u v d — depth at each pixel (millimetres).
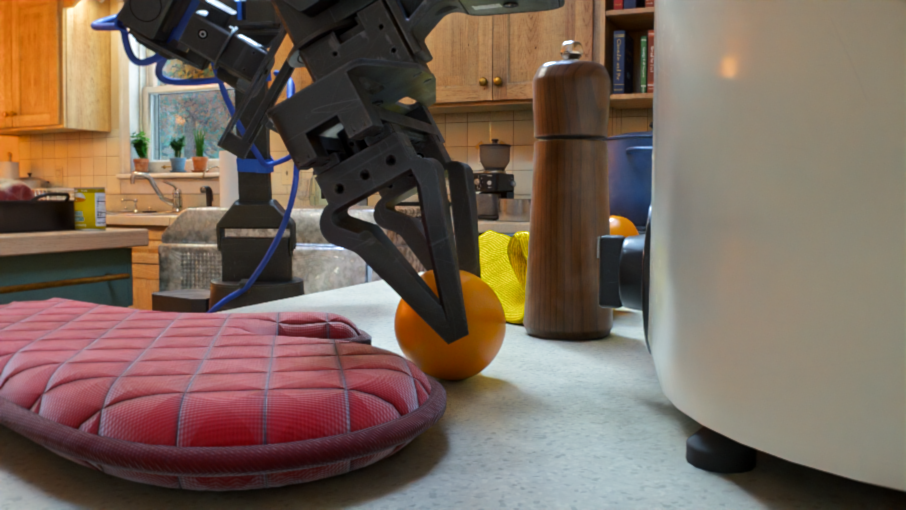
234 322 348
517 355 414
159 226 3419
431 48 3111
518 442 265
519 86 2972
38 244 1711
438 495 217
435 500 213
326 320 369
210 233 1940
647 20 2902
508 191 3065
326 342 301
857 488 220
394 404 234
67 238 1783
